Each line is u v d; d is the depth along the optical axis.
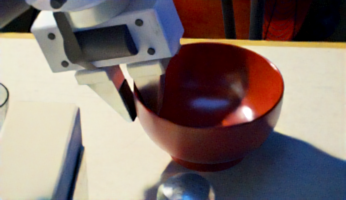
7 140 0.662
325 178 0.817
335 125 0.872
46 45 0.783
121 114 0.820
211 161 0.791
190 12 1.876
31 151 0.653
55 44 0.780
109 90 0.806
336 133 0.864
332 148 0.847
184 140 0.774
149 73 0.780
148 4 0.745
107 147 0.849
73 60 0.768
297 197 0.798
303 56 0.958
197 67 0.864
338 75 0.933
